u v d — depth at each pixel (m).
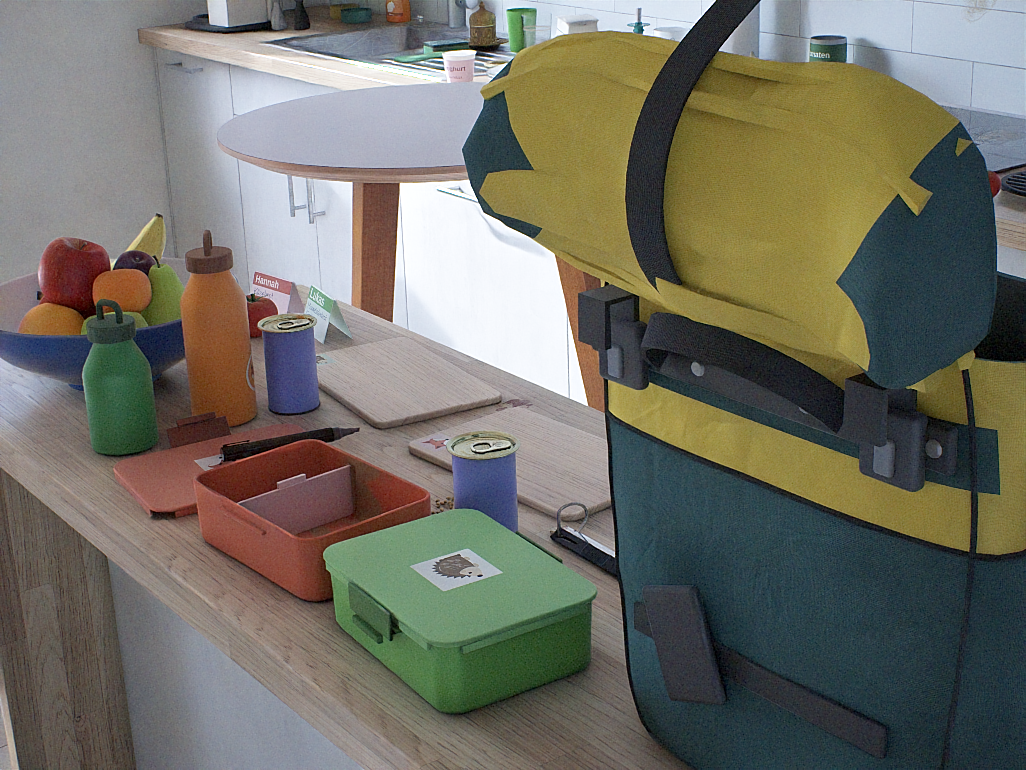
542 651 1.157
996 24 3.021
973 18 3.060
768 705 0.977
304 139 2.585
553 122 0.899
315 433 1.582
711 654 0.987
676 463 0.992
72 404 1.748
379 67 3.797
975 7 3.050
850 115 0.746
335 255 4.067
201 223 4.658
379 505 1.417
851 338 0.738
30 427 1.688
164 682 1.977
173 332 1.697
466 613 1.147
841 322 0.746
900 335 0.707
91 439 1.616
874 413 0.810
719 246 0.807
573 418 1.657
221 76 4.346
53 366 1.687
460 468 1.347
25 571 1.979
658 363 0.959
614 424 1.042
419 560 1.228
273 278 1.997
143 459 1.569
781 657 0.955
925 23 3.154
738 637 0.983
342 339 1.919
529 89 0.909
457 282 3.646
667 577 1.022
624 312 0.978
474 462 1.337
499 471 1.343
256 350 1.893
